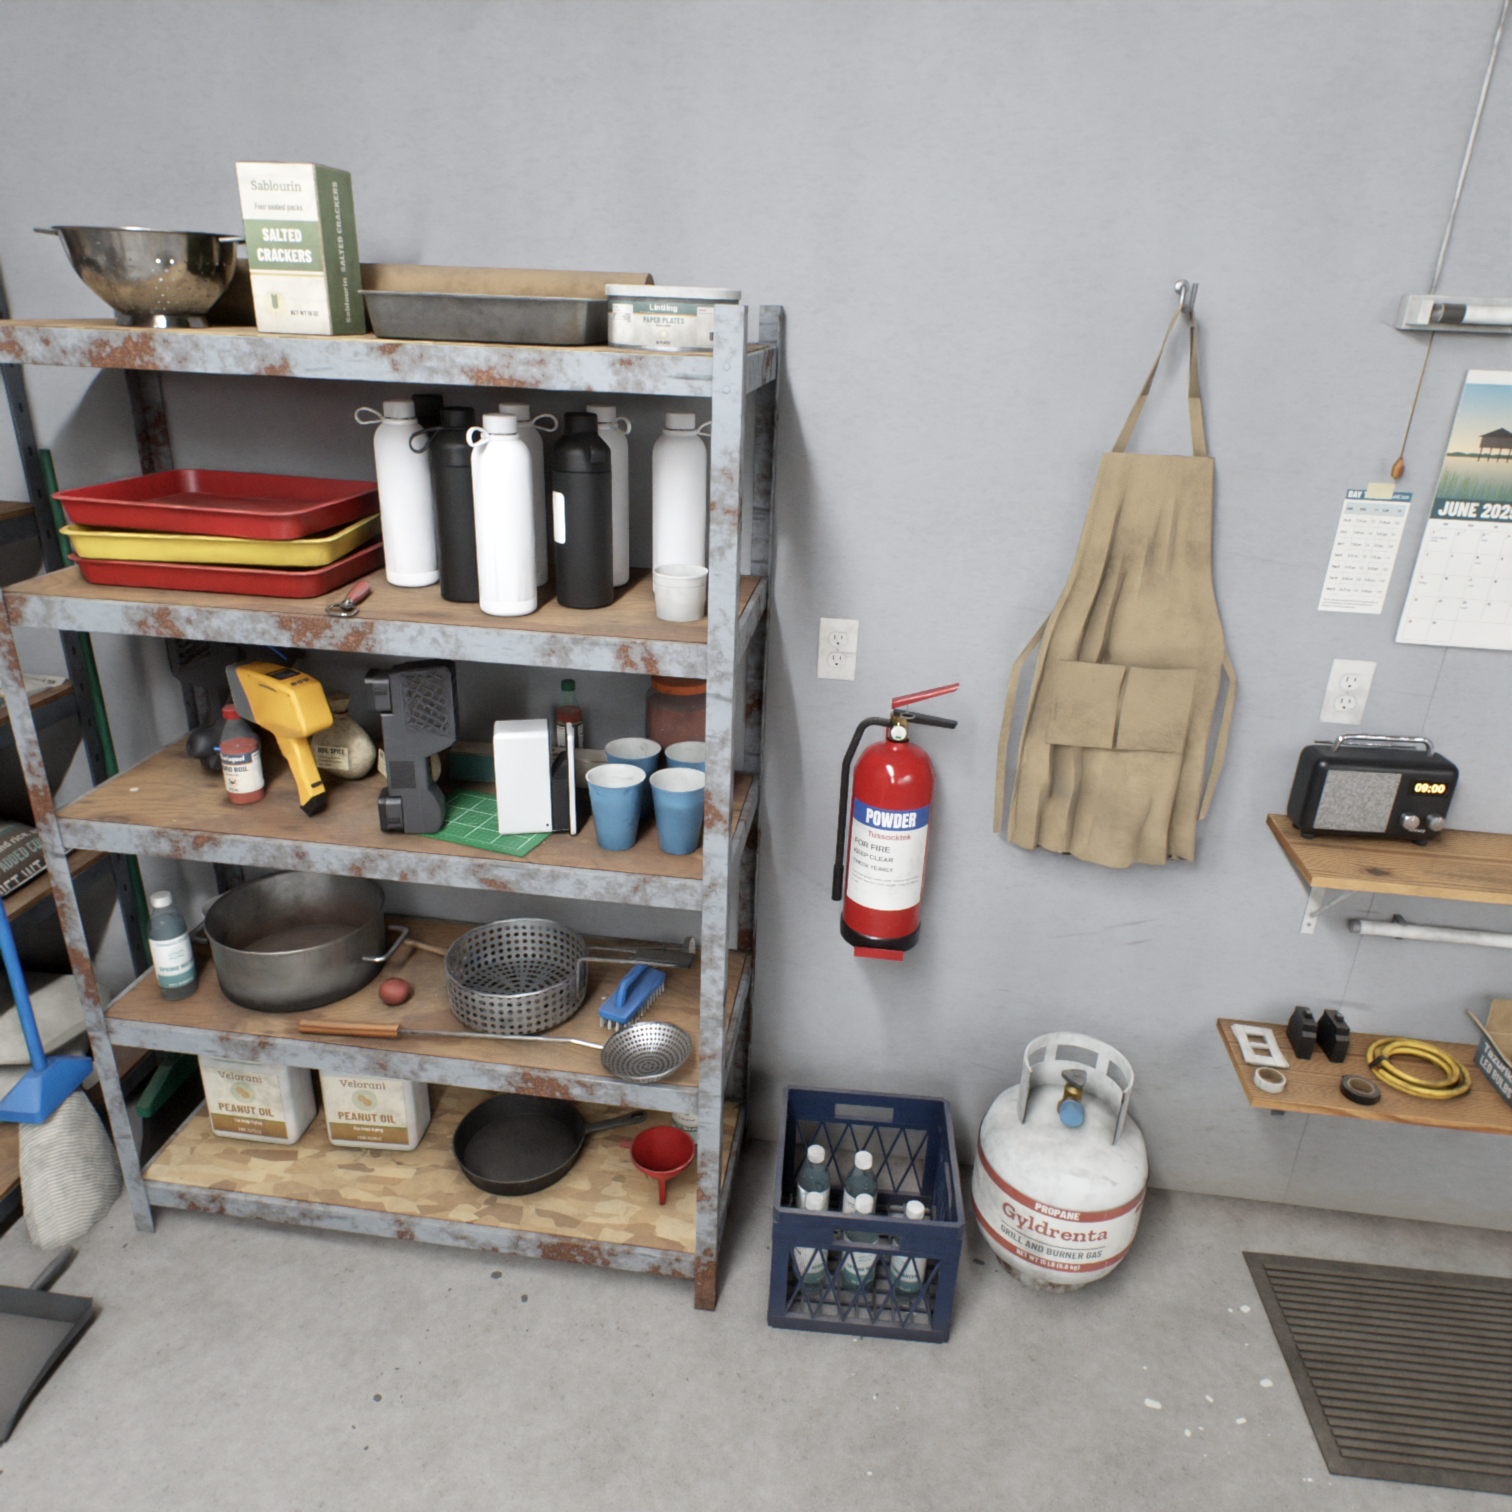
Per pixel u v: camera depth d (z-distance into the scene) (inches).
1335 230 63.30
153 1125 89.11
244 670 68.80
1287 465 68.49
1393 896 78.59
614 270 69.34
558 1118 89.28
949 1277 74.51
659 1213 80.90
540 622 62.35
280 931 86.74
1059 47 61.68
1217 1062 85.88
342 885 86.60
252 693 68.95
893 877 75.91
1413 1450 70.54
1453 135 60.81
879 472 71.97
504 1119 89.15
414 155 68.31
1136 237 64.78
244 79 67.93
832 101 64.17
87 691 85.19
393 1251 82.59
